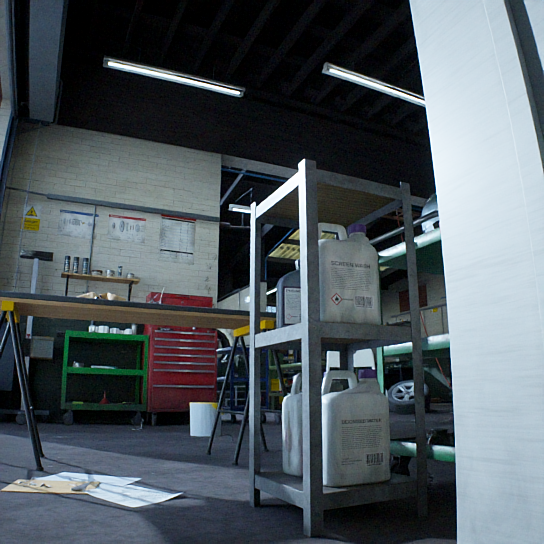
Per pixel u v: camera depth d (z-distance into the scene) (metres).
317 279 1.217
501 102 0.508
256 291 1.545
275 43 5.296
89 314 2.236
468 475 0.501
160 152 5.649
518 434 0.451
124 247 5.227
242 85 5.435
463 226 0.550
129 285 5.161
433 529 1.081
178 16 4.327
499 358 0.485
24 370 2.221
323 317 1.255
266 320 2.398
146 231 5.374
